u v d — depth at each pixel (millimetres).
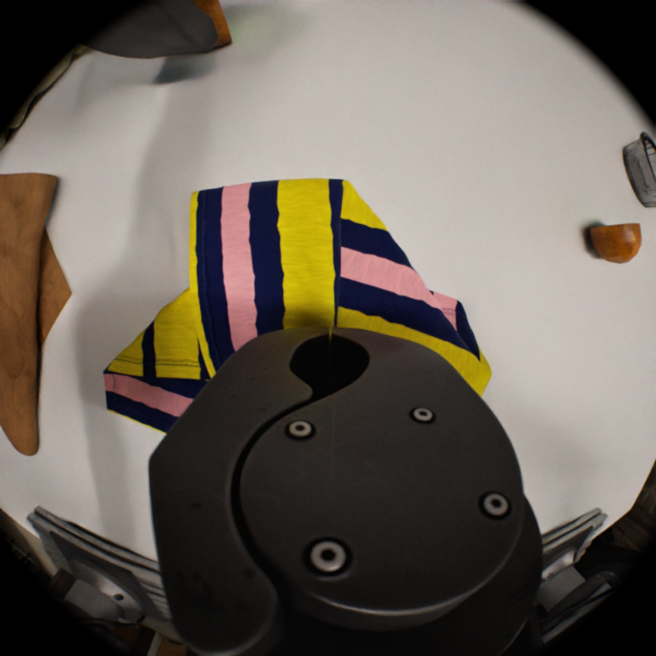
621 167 158
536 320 173
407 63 136
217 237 141
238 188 138
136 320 153
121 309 151
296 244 144
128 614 138
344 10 122
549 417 188
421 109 144
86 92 113
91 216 138
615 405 200
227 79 131
